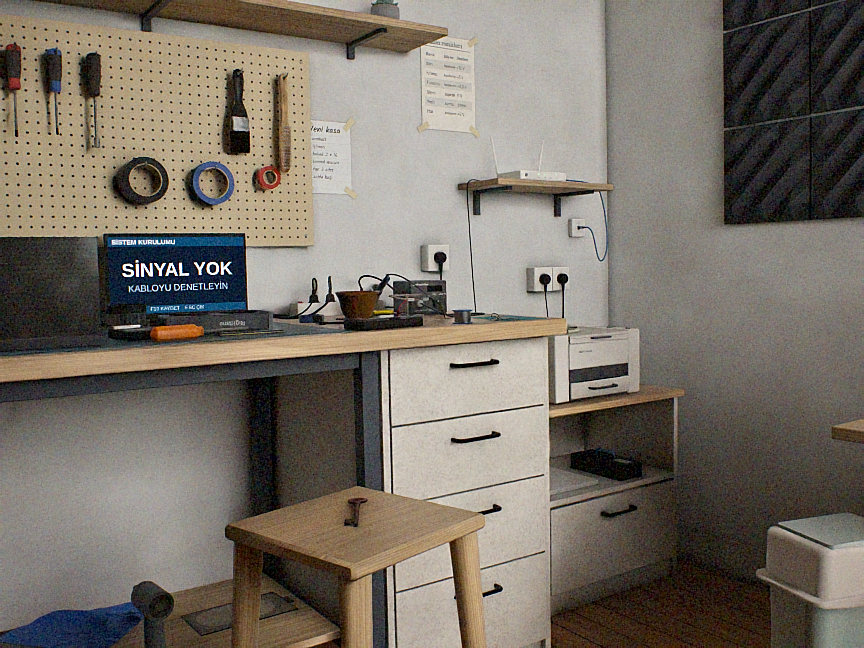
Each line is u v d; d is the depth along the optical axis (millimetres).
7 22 1944
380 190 2582
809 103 2438
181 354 1537
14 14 1982
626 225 3068
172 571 2262
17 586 2040
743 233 2662
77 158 2048
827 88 2359
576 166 3043
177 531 2265
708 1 2717
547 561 2160
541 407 2118
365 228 2558
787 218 2513
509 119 2858
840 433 1557
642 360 3041
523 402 2084
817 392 2481
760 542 2669
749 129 2605
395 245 2621
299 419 2217
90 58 2006
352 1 2498
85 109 2053
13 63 1908
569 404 2473
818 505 2496
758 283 2627
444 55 2691
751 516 2693
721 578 2718
